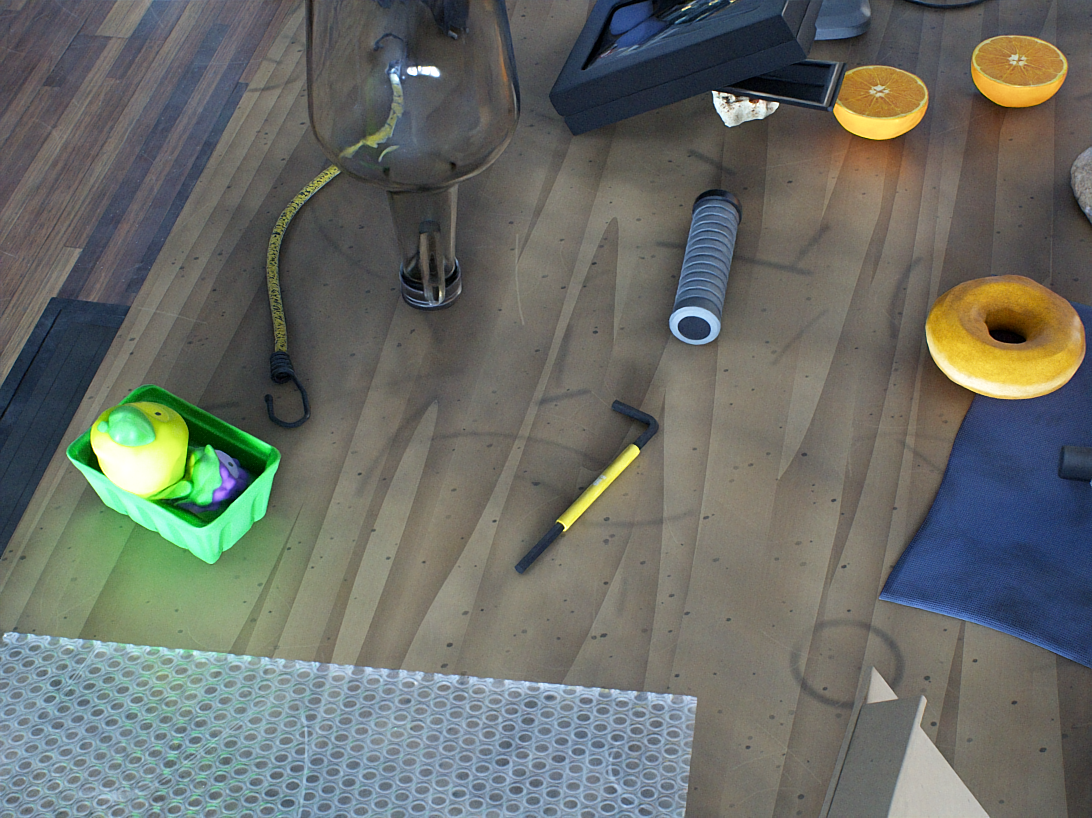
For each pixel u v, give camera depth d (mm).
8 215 2759
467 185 1410
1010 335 1284
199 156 2842
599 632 1121
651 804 1038
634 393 1256
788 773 1049
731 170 1416
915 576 1142
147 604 1143
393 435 1235
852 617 1123
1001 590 1132
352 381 1271
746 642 1113
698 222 1330
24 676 1107
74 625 1133
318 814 1038
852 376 1263
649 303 1317
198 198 1408
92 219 2746
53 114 2927
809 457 1213
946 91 1478
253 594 1146
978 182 1400
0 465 2405
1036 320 1250
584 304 1317
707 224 1323
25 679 1105
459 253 1358
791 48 1337
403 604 1139
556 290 1328
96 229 2730
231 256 1362
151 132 2886
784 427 1232
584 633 1120
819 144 1435
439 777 1053
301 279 1343
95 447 1102
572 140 1445
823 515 1179
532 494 1197
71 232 2727
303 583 1151
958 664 1097
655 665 1103
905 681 1090
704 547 1164
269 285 1328
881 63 1506
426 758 1062
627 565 1155
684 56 1368
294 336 1302
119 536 1181
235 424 1246
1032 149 1426
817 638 1113
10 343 2569
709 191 1347
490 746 1067
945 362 1236
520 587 1146
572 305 1317
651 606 1133
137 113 2921
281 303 1316
